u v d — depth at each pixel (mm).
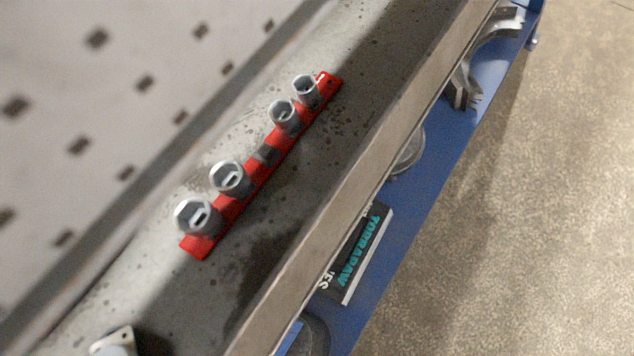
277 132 528
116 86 211
